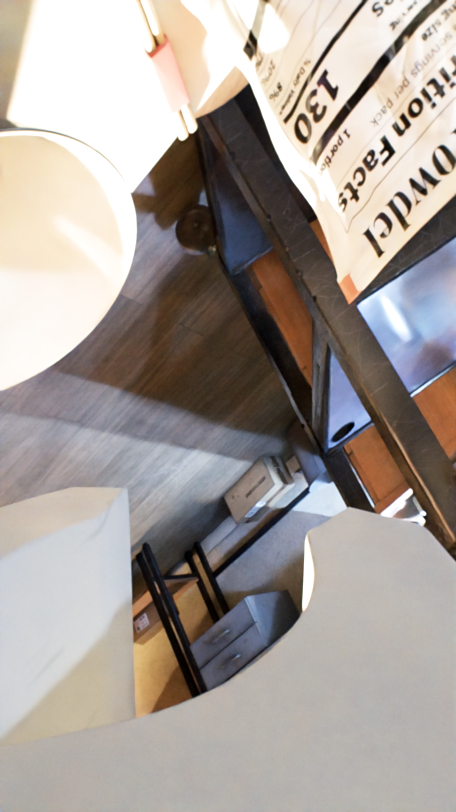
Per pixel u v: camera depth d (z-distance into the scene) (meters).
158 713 0.064
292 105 0.384
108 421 2.421
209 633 3.279
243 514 3.565
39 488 2.507
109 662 0.123
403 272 1.094
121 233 0.455
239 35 0.404
